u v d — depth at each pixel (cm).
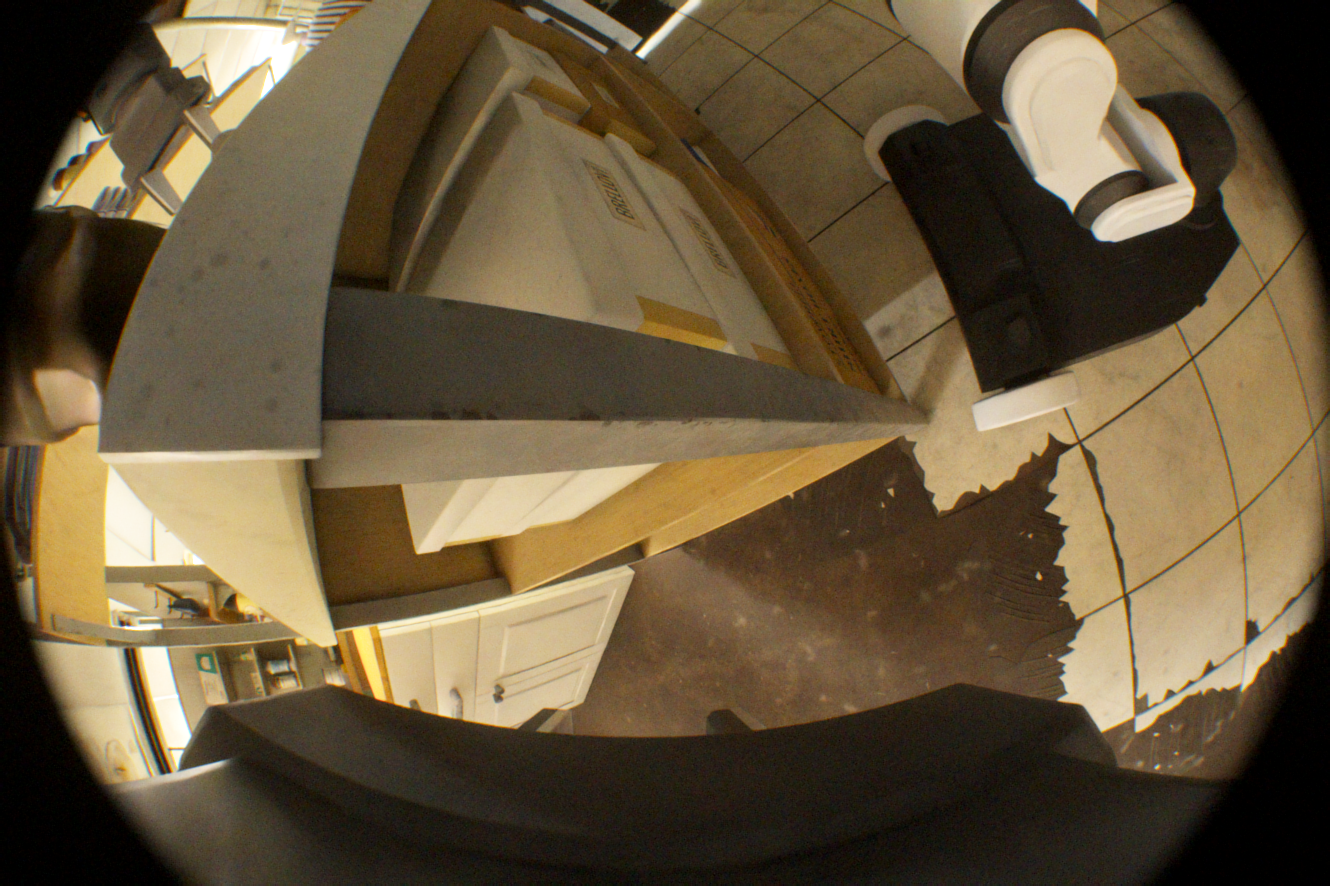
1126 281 32.5
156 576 67.8
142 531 138.8
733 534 101.6
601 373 13.2
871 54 67.9
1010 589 58.6
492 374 10.2
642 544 99.6
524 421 10.4
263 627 38.3
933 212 52.0
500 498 36.5
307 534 6.6
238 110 47.1
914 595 71.9
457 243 31.5
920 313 71.3
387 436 8.1
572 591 106.9
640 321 20.3
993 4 9.4
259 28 59.5
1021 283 44.0
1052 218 39.8
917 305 71.6
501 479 32.5
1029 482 57.8
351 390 7.3
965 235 49.1
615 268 21.1
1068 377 41.5
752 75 91.8
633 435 14.3
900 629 73.1
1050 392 42.0
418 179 48.1
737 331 28.9
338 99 5.8
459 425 9.1
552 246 20.9
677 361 16.7
